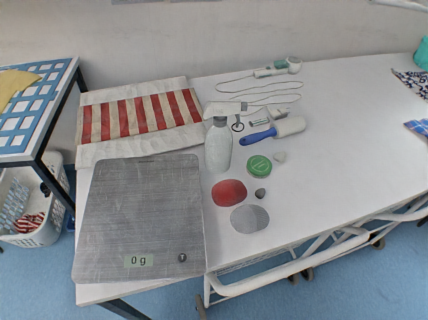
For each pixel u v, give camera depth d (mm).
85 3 952
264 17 1075
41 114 825
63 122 1416
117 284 495
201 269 489
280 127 729
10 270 1278
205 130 747
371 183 664
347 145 755
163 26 1067
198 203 584
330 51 1227
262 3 1027
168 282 510
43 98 884
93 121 761
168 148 697
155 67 1216
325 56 1248
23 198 1525
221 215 600
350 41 1188
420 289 1232
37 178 1626
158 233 535
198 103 829
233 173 681
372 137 780
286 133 740
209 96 900
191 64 1223
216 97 897
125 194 596
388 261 1349
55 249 1376
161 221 553
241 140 714
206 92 916
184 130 749
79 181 656
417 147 756
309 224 587
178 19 1051
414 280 1268
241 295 1251
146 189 606
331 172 687
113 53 1137
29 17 953
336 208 615
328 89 944
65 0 929
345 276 1304
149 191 603
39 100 883
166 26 1069
